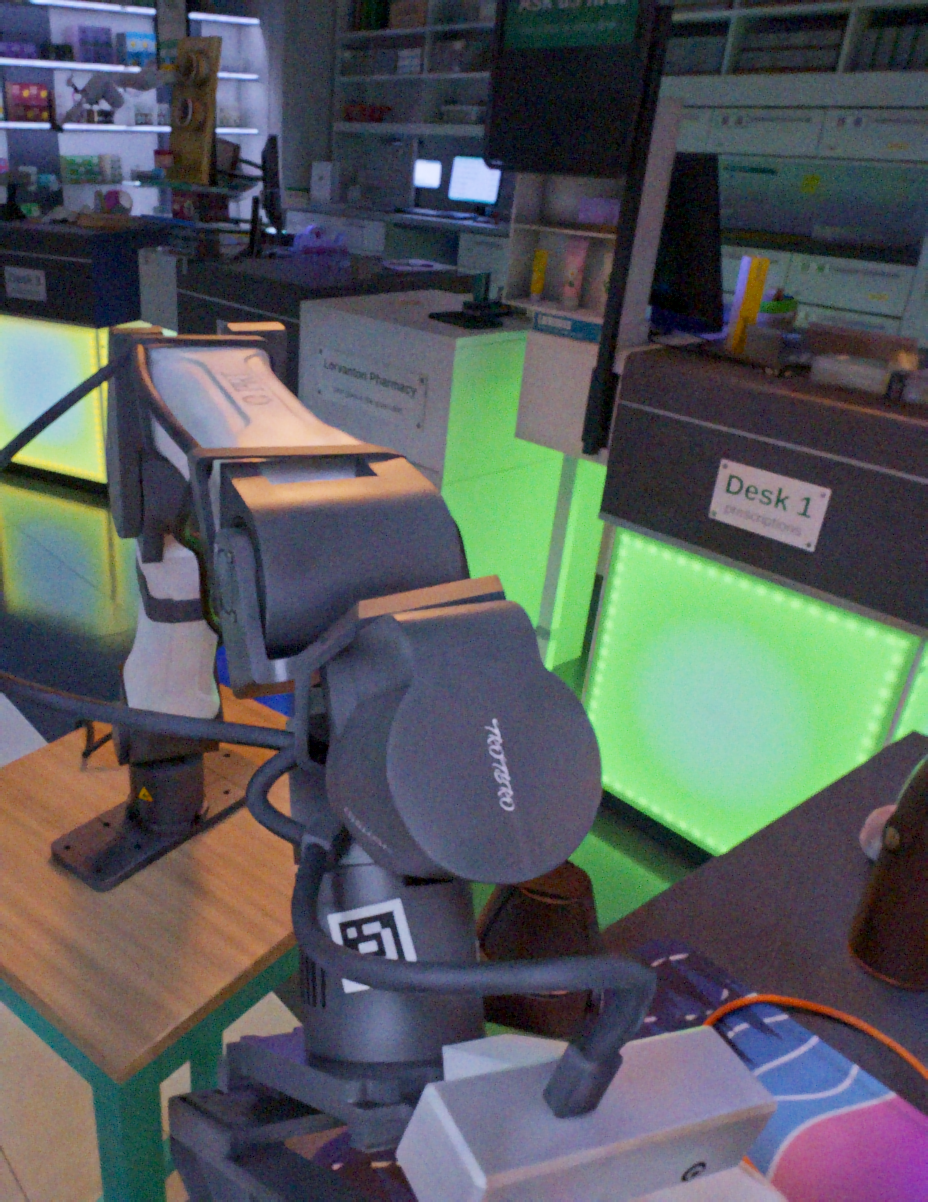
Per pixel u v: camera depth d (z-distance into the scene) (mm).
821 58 3789
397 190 6558
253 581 311
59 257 3644
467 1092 218
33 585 3228
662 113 1729
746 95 3994
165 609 616
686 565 1892
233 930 730
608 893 1990
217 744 801
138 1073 638
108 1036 642
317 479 359
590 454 1945
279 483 355
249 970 701
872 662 1653
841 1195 465
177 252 3035
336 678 279
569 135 1789
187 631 642
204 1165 302
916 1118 503
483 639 244
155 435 495
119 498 537
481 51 5637
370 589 313
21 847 807
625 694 2092
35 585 3228
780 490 1690
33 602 3115
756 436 1702
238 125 6529
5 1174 1427
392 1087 262
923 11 3680
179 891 765
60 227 3731
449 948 294
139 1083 642
